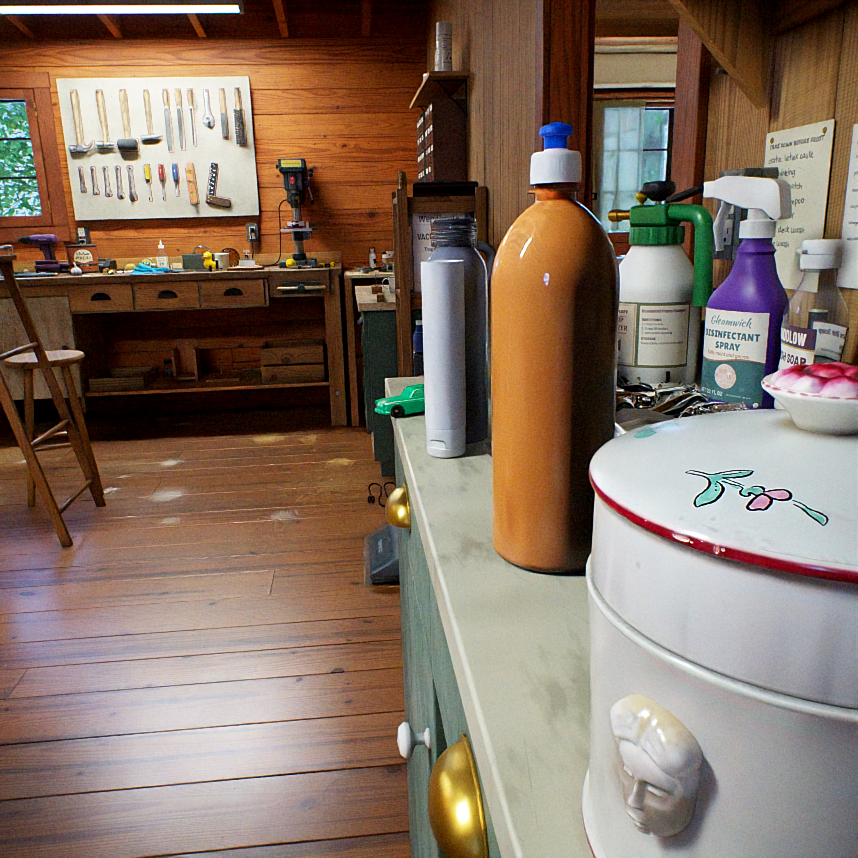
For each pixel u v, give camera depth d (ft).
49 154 14.646
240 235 15.428
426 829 2.920
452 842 1.379
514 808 0.975
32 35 14.037
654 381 3.291
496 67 8.584
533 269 1.457
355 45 14.751
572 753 1.073
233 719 5.945
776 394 0.770
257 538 9.407
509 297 1.500
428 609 2.318
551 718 1.150
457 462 2.392
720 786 0.702
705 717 0.695
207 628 7.315
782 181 2.609
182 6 12.649
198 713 6.031
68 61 14.338
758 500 0.673
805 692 0.636
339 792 5.146
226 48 14.545
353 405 14.454
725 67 3.097
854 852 0.657
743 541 0.638
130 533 9.679
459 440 2.426
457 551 1.744
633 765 0.742
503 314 1.523
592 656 0.876
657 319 3.223
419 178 13.033
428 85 10.901
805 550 0.613
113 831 4.867
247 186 15.094
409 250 9.784
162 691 6.333
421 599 2.572
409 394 2.980
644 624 0.739
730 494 0.691
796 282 3.063
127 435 14.358
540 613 1.458
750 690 0.657
